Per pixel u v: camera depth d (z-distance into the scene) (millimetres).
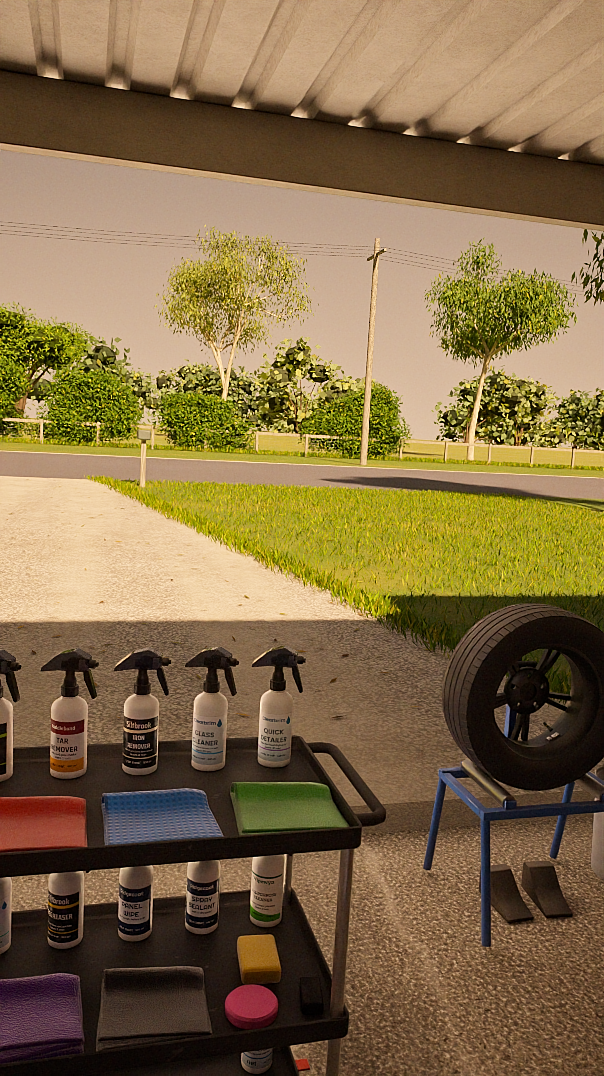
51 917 1695
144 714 1672
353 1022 2236
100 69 2315
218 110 2513
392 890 2901
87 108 2419
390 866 3063
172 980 1593
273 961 1643
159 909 1850
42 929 1762
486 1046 2174
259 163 2566
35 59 2273
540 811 2644
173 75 2328
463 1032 2221
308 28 2016
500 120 2559
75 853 1328
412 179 2697
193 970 1618
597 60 2099
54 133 2405
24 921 1775
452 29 2015
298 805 1567
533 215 2822
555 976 2478
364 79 2285
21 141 2386
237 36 2077
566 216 2854
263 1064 1872
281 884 1815
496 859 3158
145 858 1359
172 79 2355
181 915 1840
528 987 2420
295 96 2426
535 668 2894
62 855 1323
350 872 1473
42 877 2861
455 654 2810
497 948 2600
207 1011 1531
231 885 2876
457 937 2646
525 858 3178
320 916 2720
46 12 2065
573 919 2783
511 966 2514
